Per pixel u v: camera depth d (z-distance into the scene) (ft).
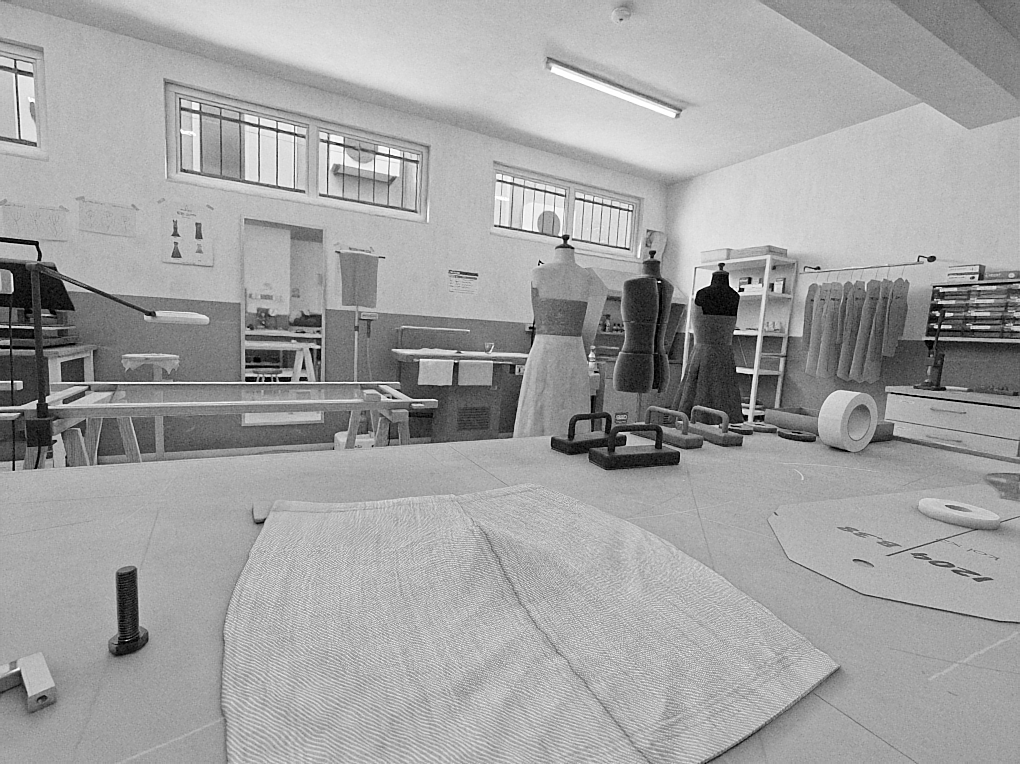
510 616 1.012
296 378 12.327
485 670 0.848
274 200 11.620
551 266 7.363
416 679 0.817
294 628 0.932
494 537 1.220
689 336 15.215
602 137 13.677
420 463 2.152
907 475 2.431
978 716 0.819
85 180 9.946
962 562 1.422
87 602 0.996
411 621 0.976
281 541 1.293
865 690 0.867
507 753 0.684
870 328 11.275
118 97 10.027
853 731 0.771
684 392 9.397
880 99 10.783
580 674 0.852
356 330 12.383
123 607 0.848
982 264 9.926
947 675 0.920
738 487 2.061
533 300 7.550
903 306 10.855
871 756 0.726
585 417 2.567
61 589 1.037
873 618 1.103
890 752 0.735
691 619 1.041
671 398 16.352
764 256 12.866
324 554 1.235
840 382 12.365
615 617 1.032
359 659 0.857
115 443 10.743
